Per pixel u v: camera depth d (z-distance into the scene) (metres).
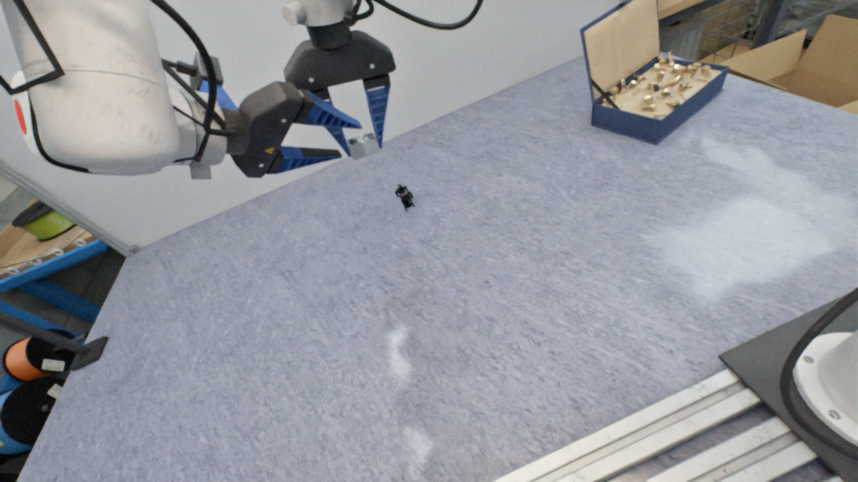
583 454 0.368
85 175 0.838
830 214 0.512
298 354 0.603
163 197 0.932
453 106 1.030
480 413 0.460
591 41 0.705
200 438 0.547
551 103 0.924
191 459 0.528
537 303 0.545
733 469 0.334
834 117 0.632
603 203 0.644
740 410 0.358
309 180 1.000
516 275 0.590
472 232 0.686
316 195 0.936
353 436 0.485
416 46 0.888
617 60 0.756
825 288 0.448
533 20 0.940
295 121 0.413
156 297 0.825
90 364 0.731
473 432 0.447
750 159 0.620
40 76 0.205
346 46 0.412
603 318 0.500
